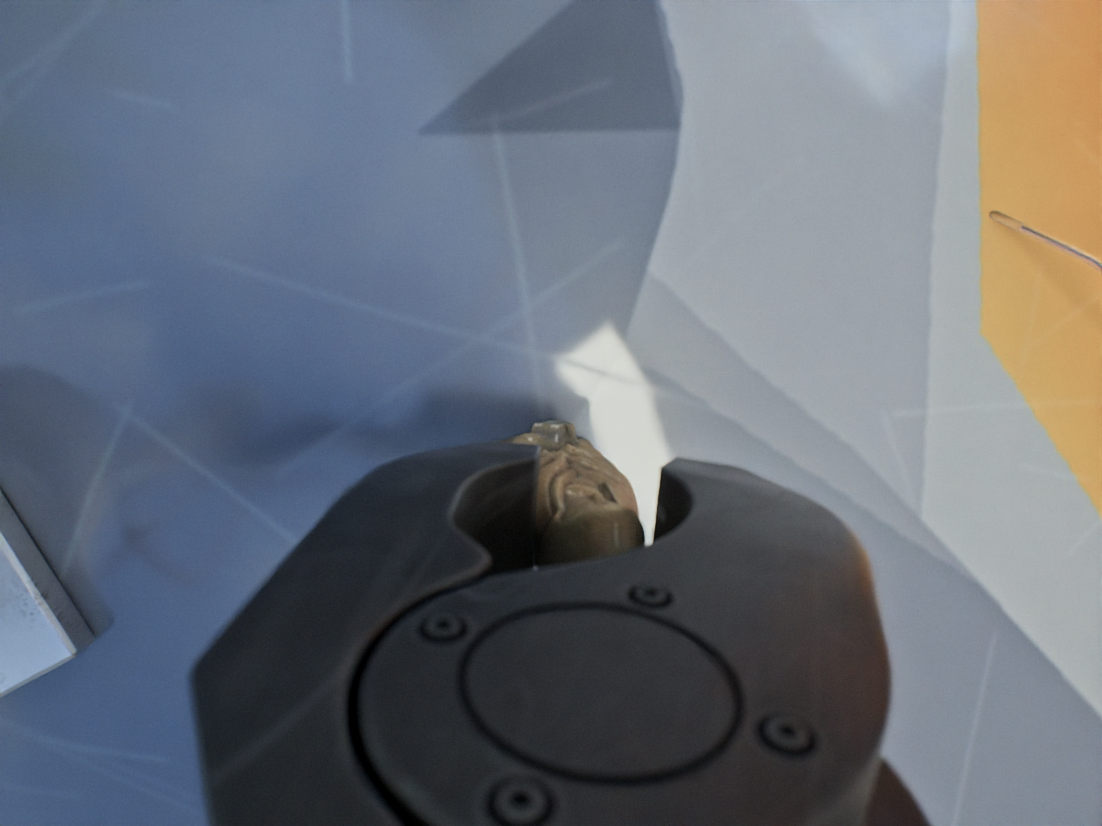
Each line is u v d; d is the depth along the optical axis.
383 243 0.246
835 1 0.255
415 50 0.241
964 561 0.282
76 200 0.233
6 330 0.234
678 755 0.056
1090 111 0.271
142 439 0.243
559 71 0.247
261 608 0.073
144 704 0.251
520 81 0.246
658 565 0.087
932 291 0.270
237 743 0.054
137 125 0.233
